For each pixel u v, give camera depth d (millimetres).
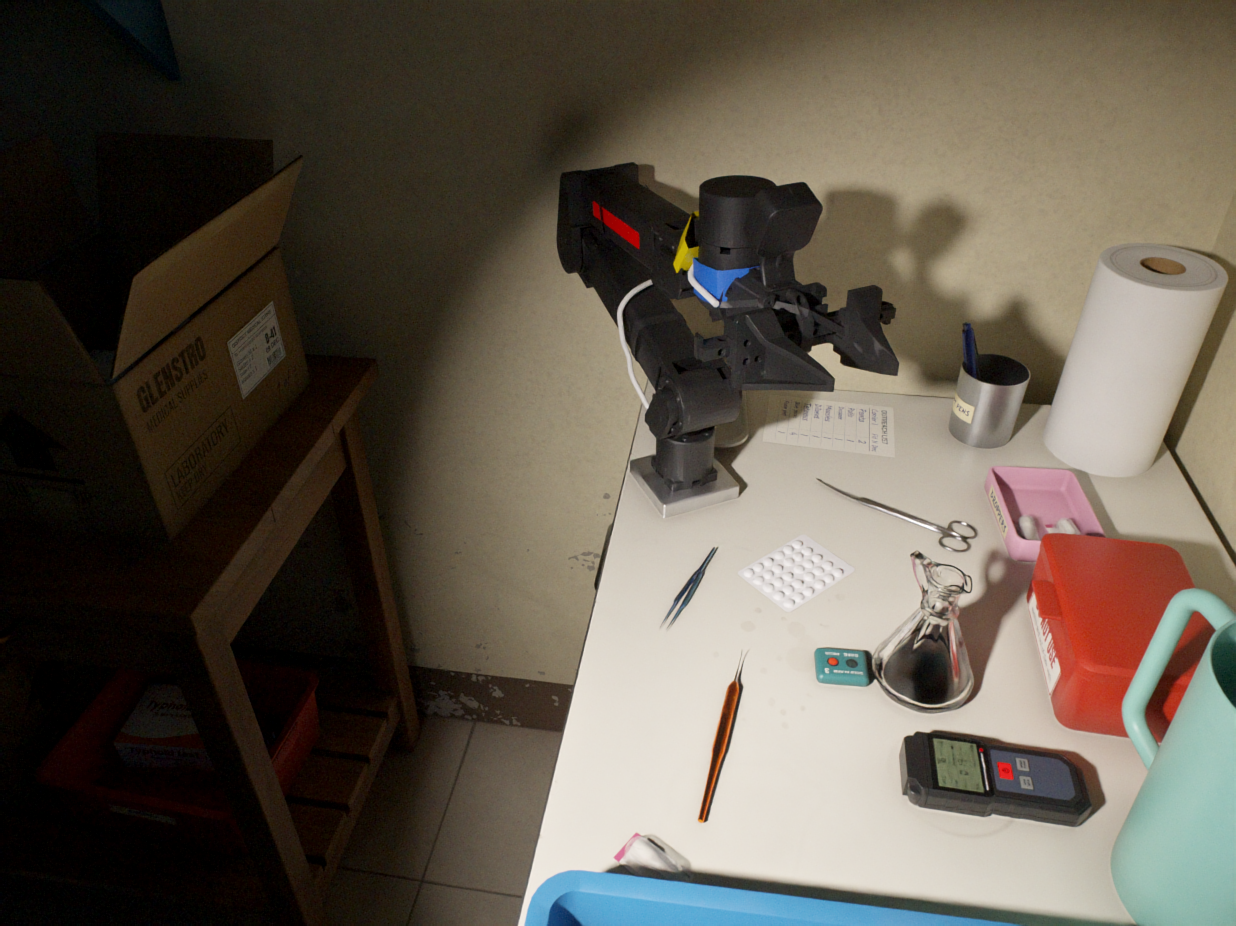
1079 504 937
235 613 1039
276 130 1127
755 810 680
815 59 978
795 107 1009
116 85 1128
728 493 970
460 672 1660
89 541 974
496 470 1376
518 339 1239
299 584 1597
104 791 1299
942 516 950
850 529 936
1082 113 964
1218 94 933
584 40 1007
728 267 749
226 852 1344
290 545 1157
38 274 1073
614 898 572
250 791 1100
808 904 563
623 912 578
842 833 664
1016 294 1088
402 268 1207
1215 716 509
